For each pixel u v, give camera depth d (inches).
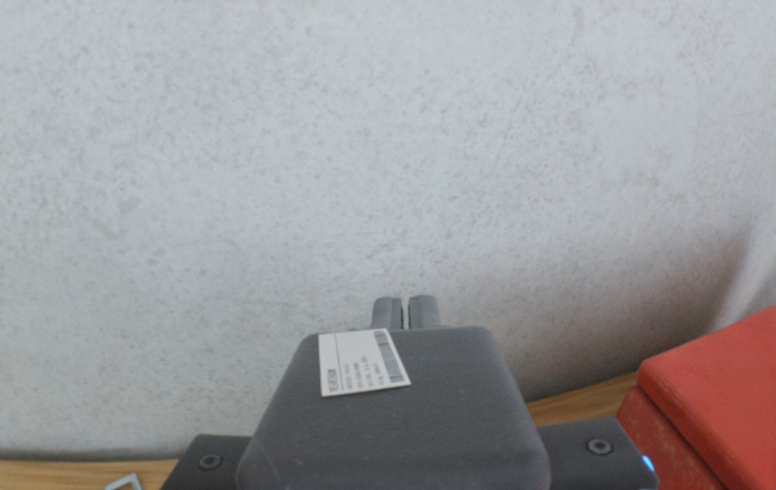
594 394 12.46
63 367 9.07
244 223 8.44
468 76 7.98
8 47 5.65
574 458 2.52
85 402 9.75
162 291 8.74
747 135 10.32
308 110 7.66
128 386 9.78
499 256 10.26
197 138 7.42
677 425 5.62
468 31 7.55
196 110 7.17
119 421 10.30
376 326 5.91
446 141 8.55
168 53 6.58
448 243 9.75
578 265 11.04
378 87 7.73
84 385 9.47
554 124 8.87
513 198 9.55
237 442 2.90
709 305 13.78
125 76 6.56
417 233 9.44
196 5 6.32
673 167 10.21
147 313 8.91
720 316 14.41
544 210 9.91
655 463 6.08
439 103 8.13
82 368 9.21
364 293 9.91
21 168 6.73
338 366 2.26
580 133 9.11
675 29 8.30
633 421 6.62
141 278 8.47
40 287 7.96
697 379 5.91
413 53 7.56
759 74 9.39
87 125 6.76
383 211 9.00
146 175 7.50
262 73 7.15
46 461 9.69
